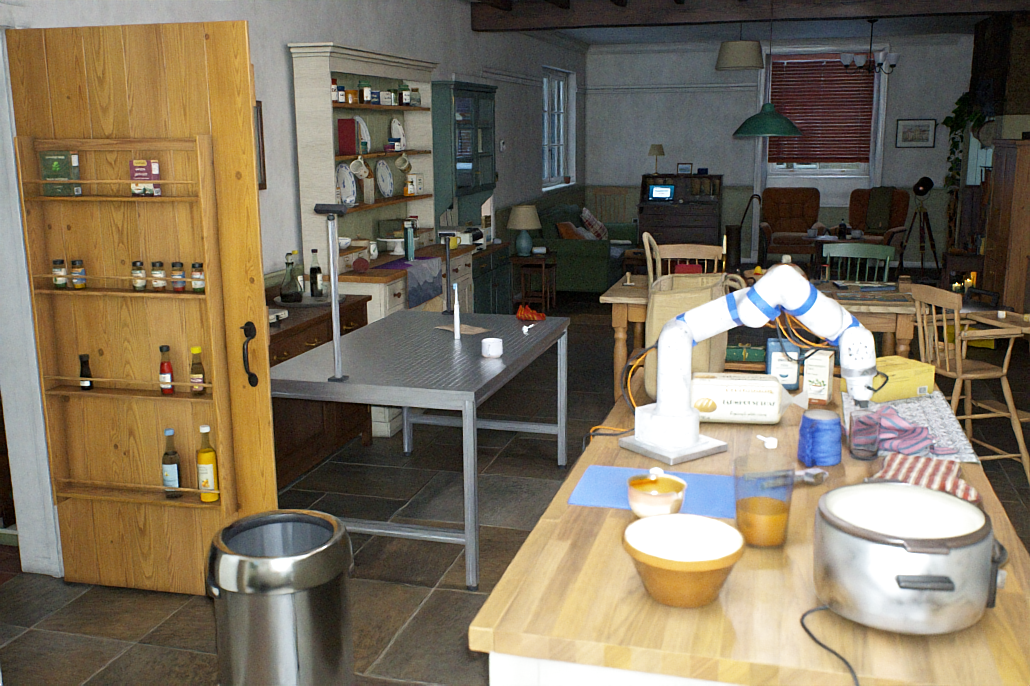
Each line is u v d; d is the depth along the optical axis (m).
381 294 5.444
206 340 3.479
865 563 1.518
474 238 7.176
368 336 4.532
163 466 3.542
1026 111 8.701
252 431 3.511
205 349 3.487
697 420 2.398
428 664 3.224
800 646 1.509
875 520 1.716
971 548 1.493
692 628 1.566
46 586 3.804
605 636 1.544
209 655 3.292
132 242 3.467
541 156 10.731
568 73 12.200
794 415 2.715
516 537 4.220
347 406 5.155
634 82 12.565
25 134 3.476
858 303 5.290
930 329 5.157
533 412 6.078
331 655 2.622
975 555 1.498
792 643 1.518
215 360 3.397
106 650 3.330
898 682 1.416
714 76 12.303
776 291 2.286
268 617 2.522
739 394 2.614
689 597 1.614
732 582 1.723
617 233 11.322
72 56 3.376
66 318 3.589
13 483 3.856
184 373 3.526
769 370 2.968
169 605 3.643
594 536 1.922
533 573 1.764
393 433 5.643
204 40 3.259
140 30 3.302
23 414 3.778
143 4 4.141
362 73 5.670
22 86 3.441
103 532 3.741
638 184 12.806
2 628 3.484
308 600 2.546
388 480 4.921
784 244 11.741
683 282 3.127
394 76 6.120
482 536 4.234
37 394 3.727
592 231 10.910
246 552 2.784
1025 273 7.904
